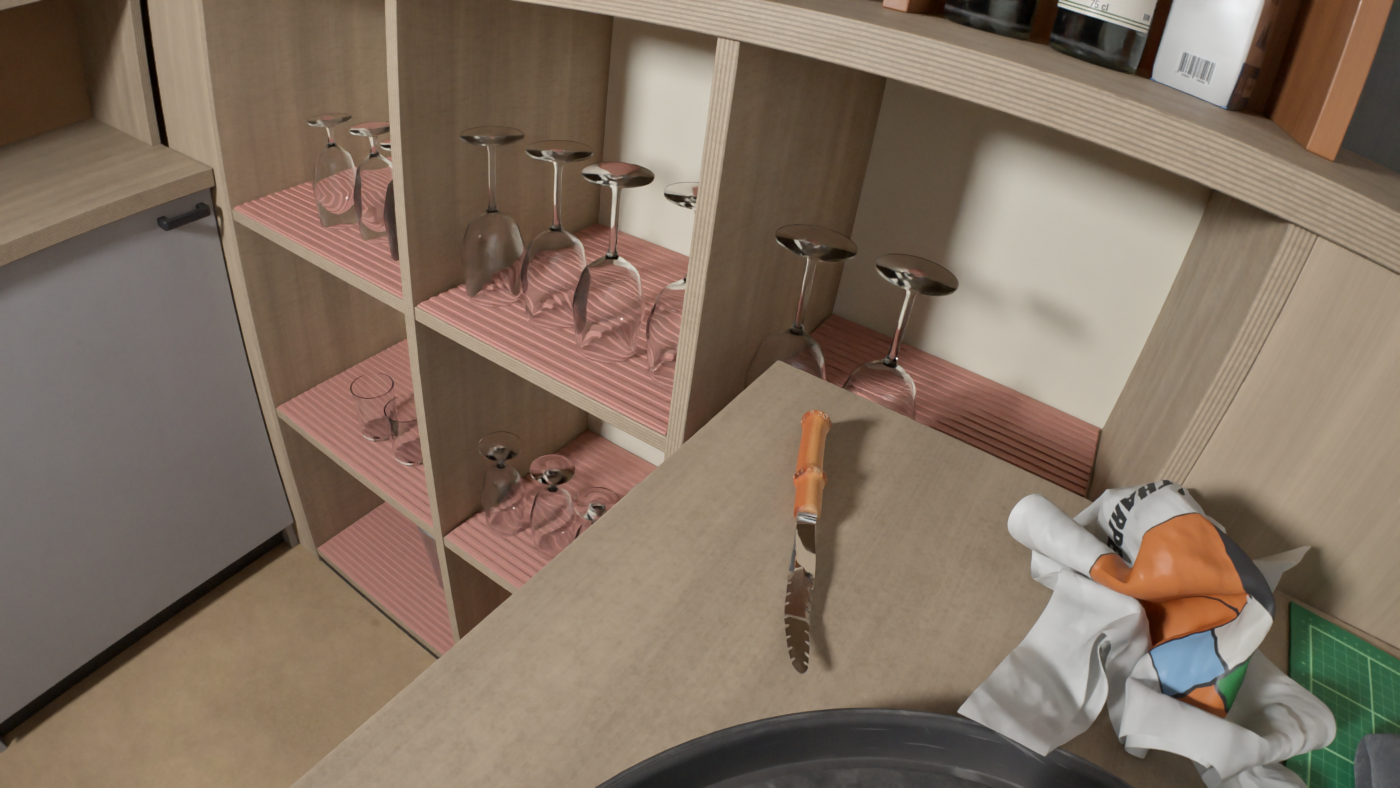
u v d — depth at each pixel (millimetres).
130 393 990
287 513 1385
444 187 766
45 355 842
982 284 775
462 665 312
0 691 896
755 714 311
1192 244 614
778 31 430
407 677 1258
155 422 1049
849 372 786
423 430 911
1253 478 388
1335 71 345
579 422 1231
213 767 1035
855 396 524
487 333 765
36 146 1023
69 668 1017
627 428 691
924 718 289
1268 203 317
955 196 748
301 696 1183
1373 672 339
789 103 556
